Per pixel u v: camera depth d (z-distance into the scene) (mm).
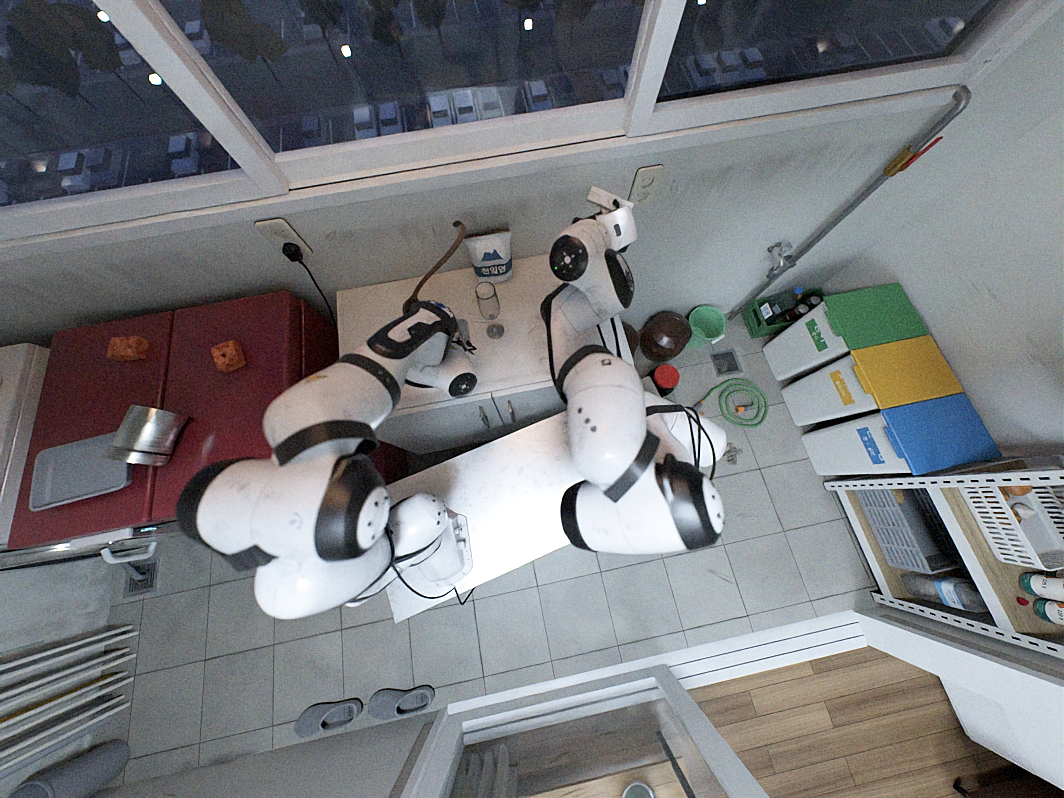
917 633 1235
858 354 1330
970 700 1292
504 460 1048
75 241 774
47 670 1301
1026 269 1105
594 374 452
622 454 395
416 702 1393
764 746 1349
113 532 818
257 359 904
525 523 995
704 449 674
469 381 720
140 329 934
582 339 1040
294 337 956
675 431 679
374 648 1461
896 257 1450
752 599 1496
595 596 1507
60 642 1349
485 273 1043
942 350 1358
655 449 414
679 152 872
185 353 911
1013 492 1121
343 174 802
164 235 807
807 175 1036
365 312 1077
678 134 825
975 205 1190
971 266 1229
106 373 898
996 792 1196
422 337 567
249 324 934
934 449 1222
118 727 1393
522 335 1047
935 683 1401
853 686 1402
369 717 1392
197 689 1427
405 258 1030
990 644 1107
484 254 965
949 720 1366
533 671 1430
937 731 1356
